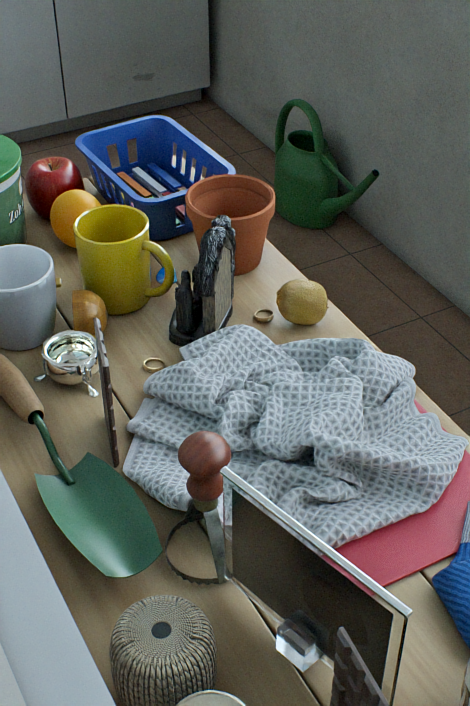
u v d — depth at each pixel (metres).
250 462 0.904
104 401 0.911
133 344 1.052
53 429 0.952
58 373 0.977
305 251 2.537
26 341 1.033
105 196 1.268
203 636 0.691
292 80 2.721
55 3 2.739
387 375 0.944
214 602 0.796
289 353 1.002
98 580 0.814
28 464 0.916
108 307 1.080
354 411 0.881
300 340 1.003
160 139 1.318
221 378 0.950
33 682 0.627
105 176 1.224
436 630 0.775
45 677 0.631
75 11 2.779
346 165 2.605
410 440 0.917
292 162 2.551
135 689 0.680
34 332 1.029
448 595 0.779
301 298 1.046
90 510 0.860
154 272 1.154
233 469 0.889
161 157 1.327
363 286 2.418
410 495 0.869
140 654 0.677
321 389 0.916
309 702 0.727
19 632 0.657
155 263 1.169
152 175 1.319
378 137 2.432
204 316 1.031
